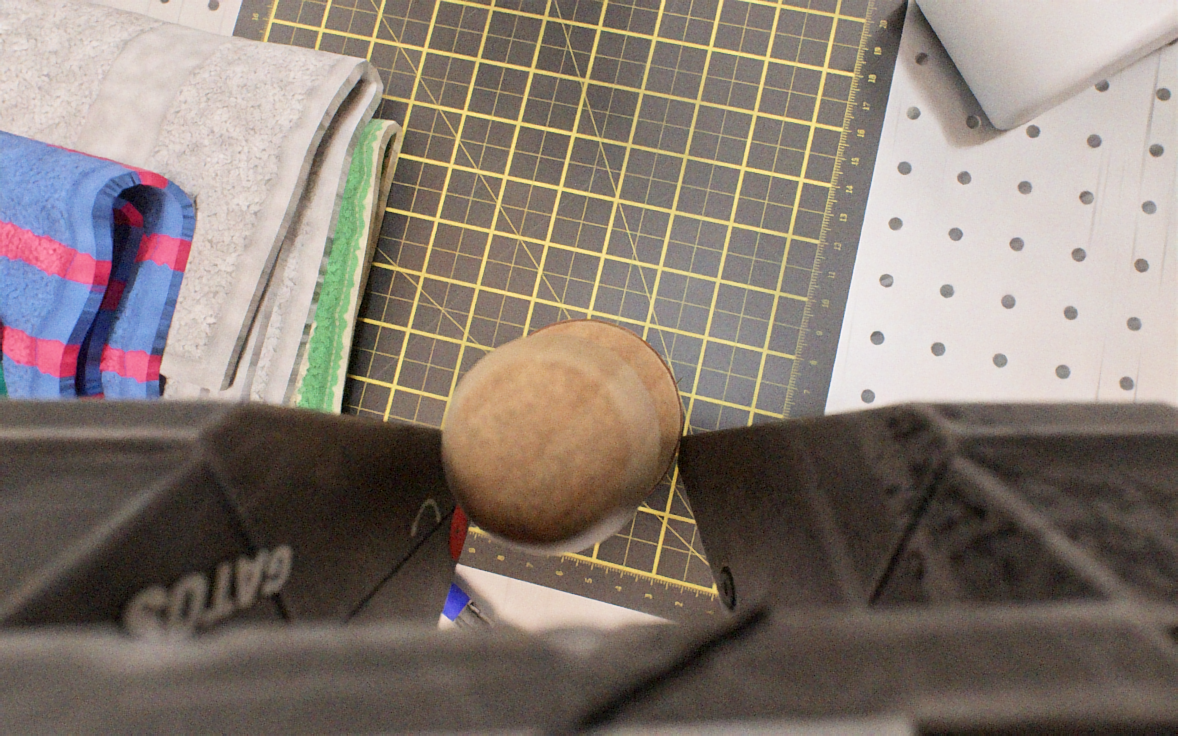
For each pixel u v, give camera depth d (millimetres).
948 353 175
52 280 138
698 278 179
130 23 170
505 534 57
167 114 158
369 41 192
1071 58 140
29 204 136
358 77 167
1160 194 176
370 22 193
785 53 184
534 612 176
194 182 157
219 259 154
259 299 158
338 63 165
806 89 182
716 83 184
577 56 188
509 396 56
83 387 147
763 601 68
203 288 154
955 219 179
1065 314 179
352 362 183
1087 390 172
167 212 152
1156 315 173
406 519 67
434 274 184
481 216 185
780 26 184
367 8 193
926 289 177
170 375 152
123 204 145
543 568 174
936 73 183
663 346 178
